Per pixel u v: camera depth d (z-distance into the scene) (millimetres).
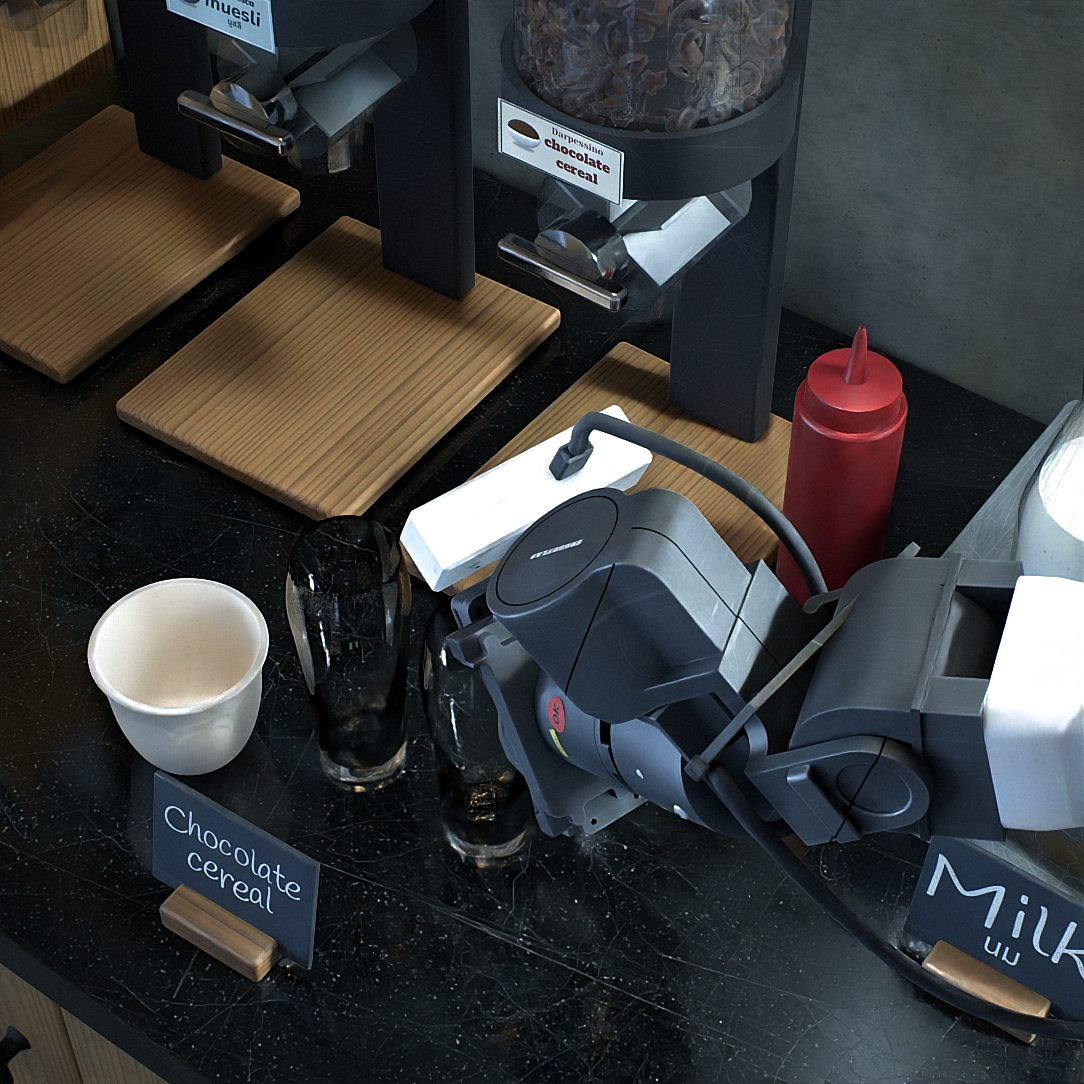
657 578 664
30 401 1304
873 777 661
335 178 1457
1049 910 978
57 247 1377
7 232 1388
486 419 1294
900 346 1337
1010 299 1261
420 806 1097
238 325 1325
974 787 658
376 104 1270
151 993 1021
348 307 1337
